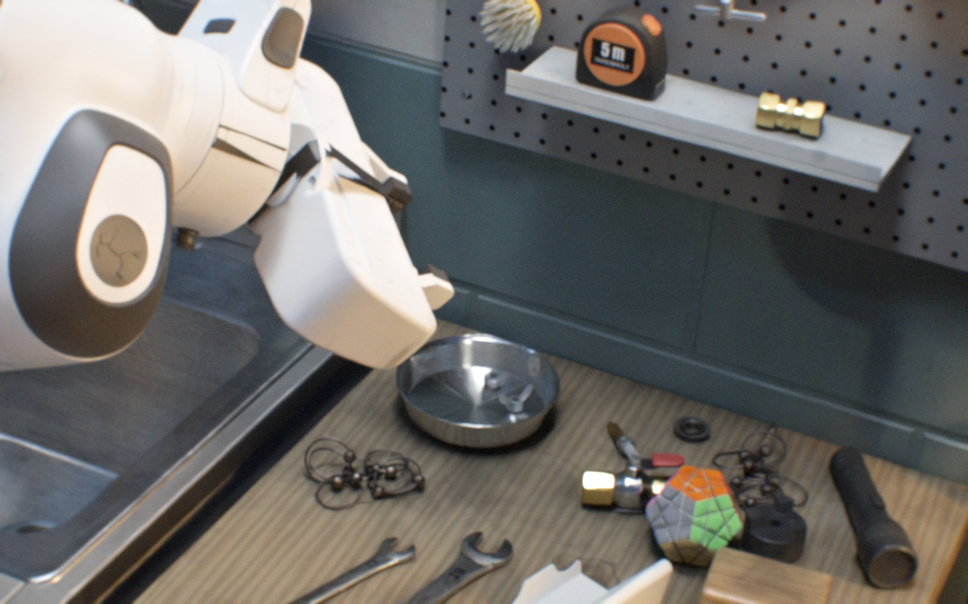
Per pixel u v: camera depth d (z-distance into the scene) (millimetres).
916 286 1642
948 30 1498
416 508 1630
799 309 1707
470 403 1749
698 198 1702
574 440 1729
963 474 1706
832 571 1589
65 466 2000
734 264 1716
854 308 1680
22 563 1504
